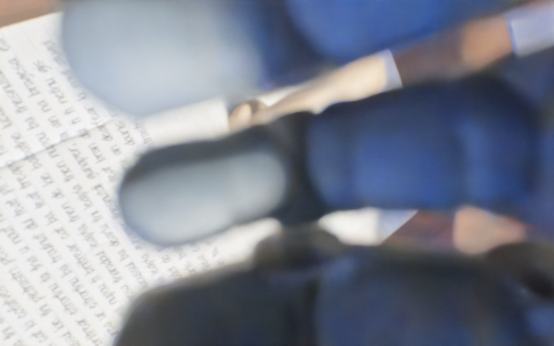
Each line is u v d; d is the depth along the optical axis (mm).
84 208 130
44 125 123
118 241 136
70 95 126
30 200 122
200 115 148
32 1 119
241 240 160
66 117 126
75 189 128
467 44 228
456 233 233
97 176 131
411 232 212
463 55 226
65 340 129
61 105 125
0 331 120
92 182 131
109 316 136
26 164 121
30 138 121
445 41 218
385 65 195
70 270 129
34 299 124
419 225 215
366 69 54
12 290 121
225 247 157
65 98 125
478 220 244
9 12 117
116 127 133
